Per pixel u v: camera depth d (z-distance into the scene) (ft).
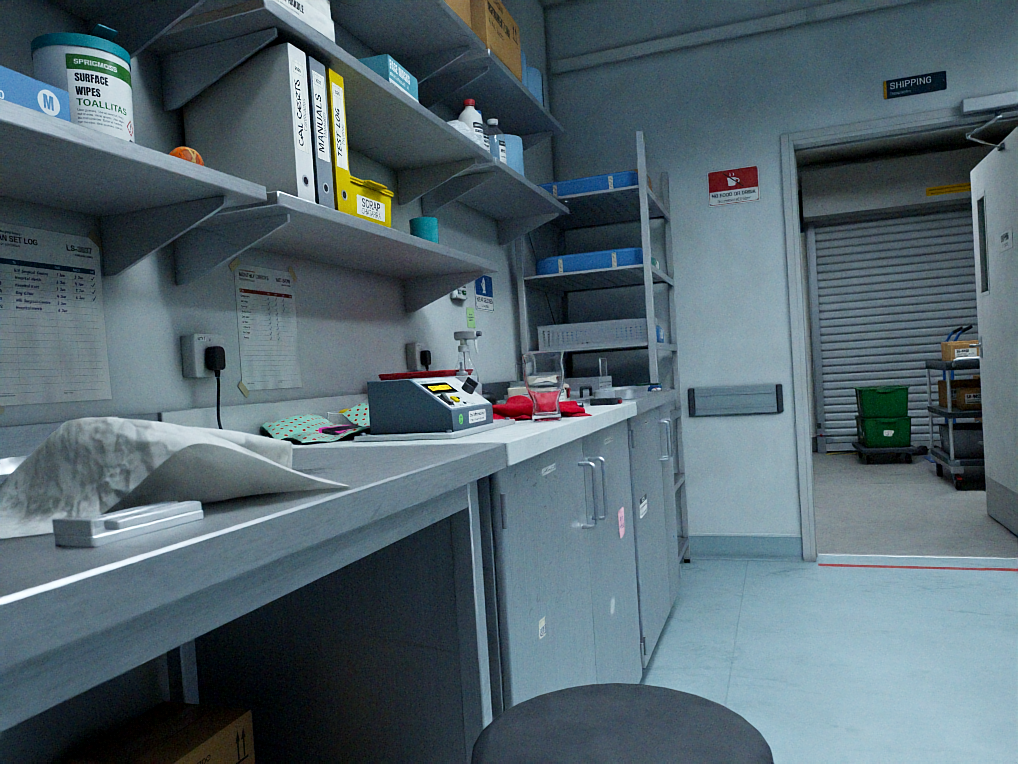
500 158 8.800
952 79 11.496
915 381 25.070
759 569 12.170
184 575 1.779
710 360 12.877
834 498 17.733
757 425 12.663
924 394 25.014
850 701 7.367
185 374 4.923
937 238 24.686
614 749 2.638
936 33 11.542
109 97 3.556
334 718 4.418
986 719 6.846
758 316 12.585
